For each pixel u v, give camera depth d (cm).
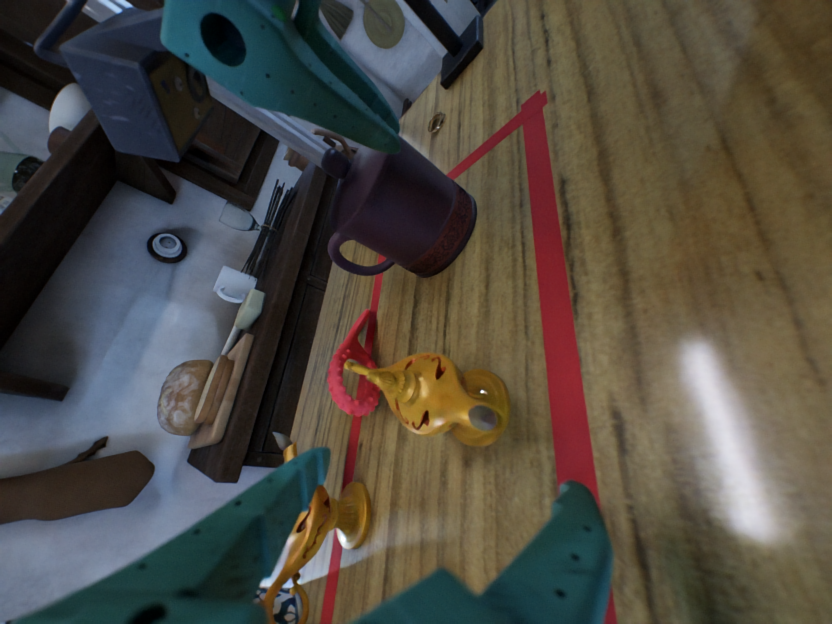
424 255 24.9
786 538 8.8
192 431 67.0
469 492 17.3
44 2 69.1
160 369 82.3
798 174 11.2
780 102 12.3
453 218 23.8
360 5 153.3
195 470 81.3
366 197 20.5
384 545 21.0
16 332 68.2
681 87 15.6
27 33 75.8
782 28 13.1
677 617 9.9
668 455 11.4
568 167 19.6
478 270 22.9
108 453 72.1
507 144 25.3
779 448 9.5
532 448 15.4
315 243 74.5
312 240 74.2
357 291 39.8
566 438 14.3
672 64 16.4
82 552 65.7
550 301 17.3
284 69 11.7
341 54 15.3
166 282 88.4
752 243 11.5
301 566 19.6
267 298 66.9
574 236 17.5
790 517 8.9
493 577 14.8
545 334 16.9
